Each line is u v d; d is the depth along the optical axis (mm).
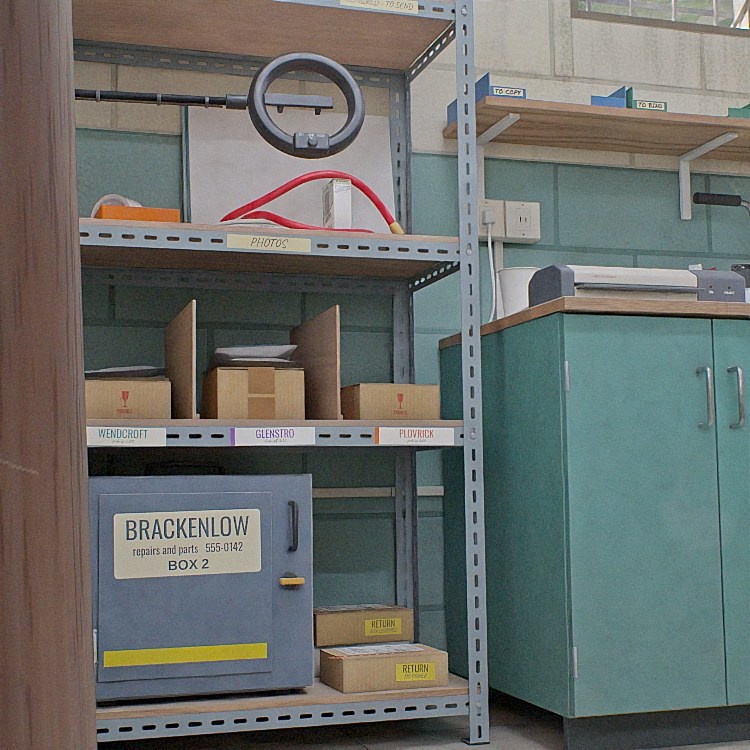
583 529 2034
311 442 2107
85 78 2467
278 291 2547
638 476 2074
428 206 2667
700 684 2073
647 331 2105
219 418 2155
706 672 2078
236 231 2105
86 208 2445
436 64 2706
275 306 2542
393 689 2138
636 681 2037
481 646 2163
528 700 2169
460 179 2234
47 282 150
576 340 2062
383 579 2559
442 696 2139
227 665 2054
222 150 2508
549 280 2155
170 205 2497
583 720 2065
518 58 2768
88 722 162
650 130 2641
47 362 151
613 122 2578
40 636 151
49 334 151
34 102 147
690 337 2129
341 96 2631
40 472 150
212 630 2052
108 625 2002
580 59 2814
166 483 2055
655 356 2105
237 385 2169
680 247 2850
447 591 2569
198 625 2046
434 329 2647
